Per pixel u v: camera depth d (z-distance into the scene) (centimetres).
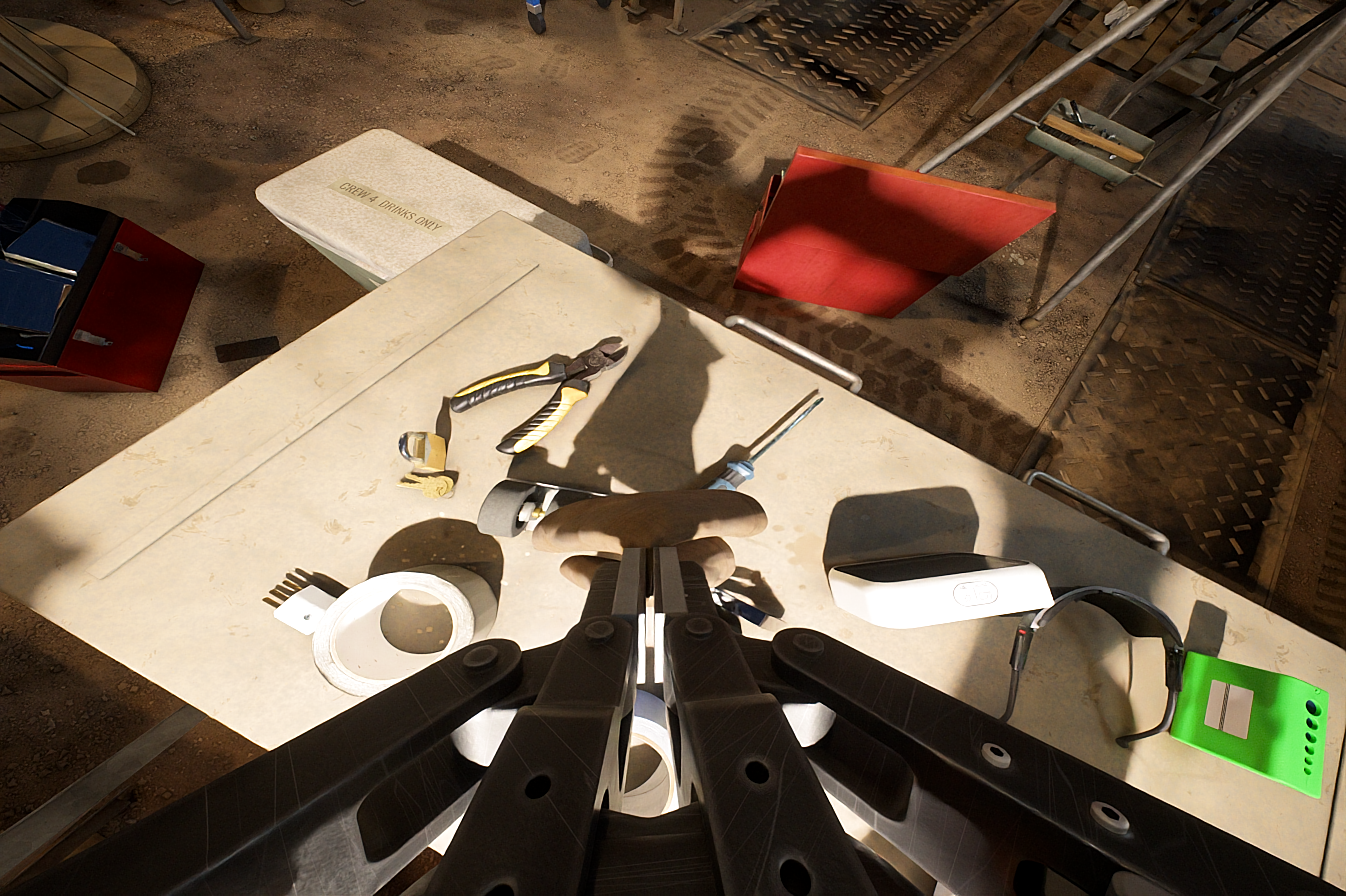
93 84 114.5
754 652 7.0
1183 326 143.8
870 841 30.3
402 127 128.5
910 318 130.2
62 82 112.9
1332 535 124.5
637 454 37.2
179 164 114.6
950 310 133.4
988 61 180.5
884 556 37.1
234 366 99.5
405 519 33.1
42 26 118.4
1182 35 139.6
